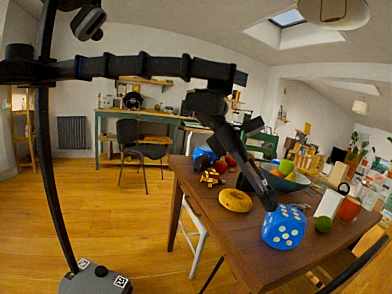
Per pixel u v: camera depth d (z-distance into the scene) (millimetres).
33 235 1070
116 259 1099
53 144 2507
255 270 320
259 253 368
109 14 1692
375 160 4132
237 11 1423
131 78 2329
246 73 2968
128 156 2579
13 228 1054
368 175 4420
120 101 2336
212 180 659
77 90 2278
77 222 1343
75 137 2600
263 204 366
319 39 1461
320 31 1407
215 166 803
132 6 1523
